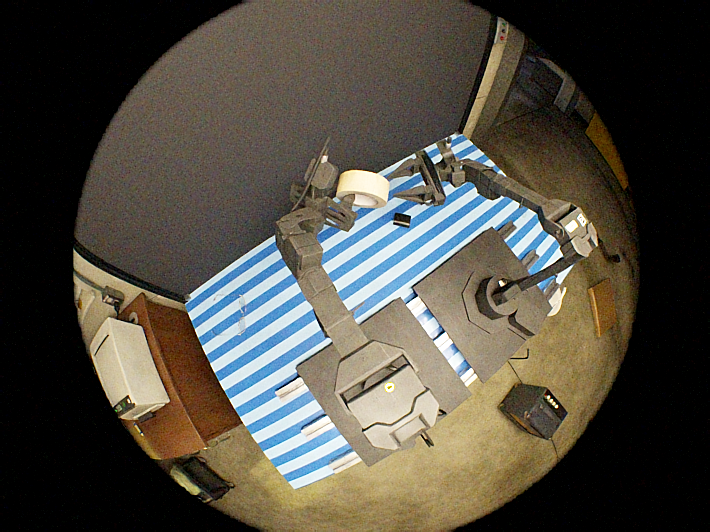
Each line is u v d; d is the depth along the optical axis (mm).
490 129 1357
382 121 712
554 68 2051
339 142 691
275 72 393
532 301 731
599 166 2004
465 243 854
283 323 784
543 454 1113
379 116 685
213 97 358
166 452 618
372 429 256
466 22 441
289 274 836
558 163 1959
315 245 369
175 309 1101
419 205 907
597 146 2062
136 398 521
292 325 781
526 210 895
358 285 818
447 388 661
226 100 383
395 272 828
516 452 1177
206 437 716
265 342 765
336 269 837
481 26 465
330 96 528
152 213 463
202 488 826
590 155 2055
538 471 1039
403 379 279
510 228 834
